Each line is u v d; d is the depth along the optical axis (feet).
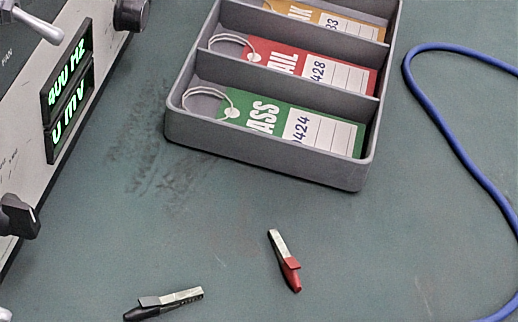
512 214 1.646
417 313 1.446
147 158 1.555
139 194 1.490
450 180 1.703
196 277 1.393
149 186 1.509
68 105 1.375
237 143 1.554
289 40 1.857
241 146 1.558
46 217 1.409
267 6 1.952
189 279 1.387
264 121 1.656
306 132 1.663
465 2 2.200
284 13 1.948
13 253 1.318
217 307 1.362
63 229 1.400
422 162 1.722
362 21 1.998
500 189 1.719
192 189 1.527
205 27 1.711
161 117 1.640
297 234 1.509
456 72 1.971
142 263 1.388
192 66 1.667
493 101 1.924
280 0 1.982
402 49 1.986
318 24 1.818
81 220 1.421
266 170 1.604
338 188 1.614
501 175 1.750
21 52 1.109
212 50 1.797
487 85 1.963
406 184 1.665
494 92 1.950
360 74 1.835
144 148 1.571
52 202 1.434
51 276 1.331
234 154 1.578
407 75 1.886
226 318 1.351
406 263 1.520
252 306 1.379
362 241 1.533
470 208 1.659
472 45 2.066
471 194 1.688
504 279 1.548
